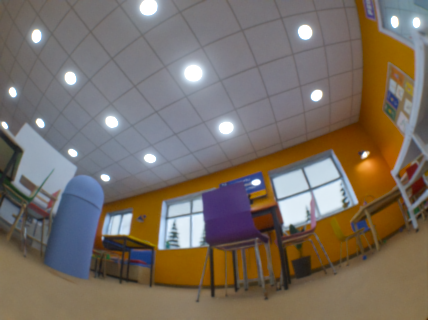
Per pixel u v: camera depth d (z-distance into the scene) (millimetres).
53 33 1465
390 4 795
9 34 975
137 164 3926
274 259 2399
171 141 3411
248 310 470
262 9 1636
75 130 3033
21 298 87
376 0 725
